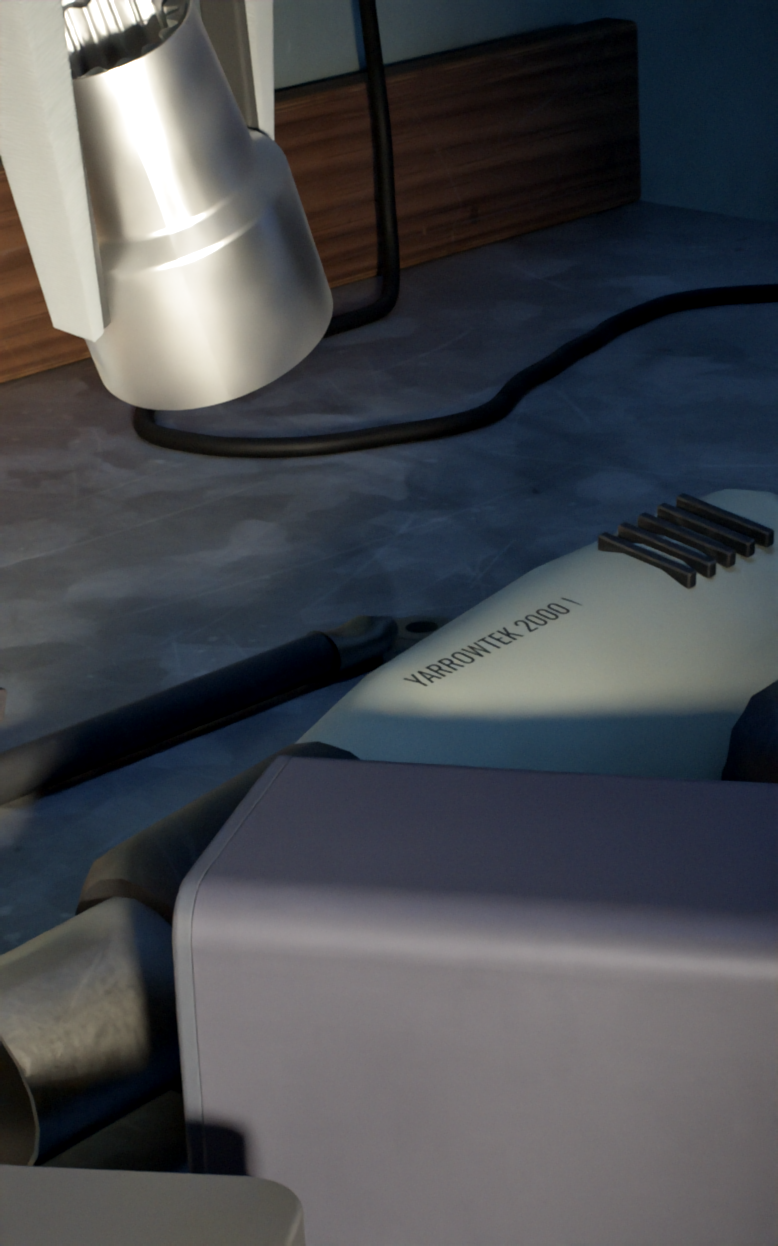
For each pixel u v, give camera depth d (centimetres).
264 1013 48.2
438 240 116.8
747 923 46.2
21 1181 44.2
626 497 90.1
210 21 38.0
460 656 60.8
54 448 97.2
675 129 129.3
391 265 110.9
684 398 98.9
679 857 48.4
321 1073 48.3
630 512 88.8
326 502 91.0
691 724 61.3
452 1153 48.1
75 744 72.3
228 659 79.6
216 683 75.2
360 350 106.0
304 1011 48.0
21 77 34.3
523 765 59.2
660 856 48.4
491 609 62.6
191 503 91.5
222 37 38.1
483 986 47.1
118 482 93.7
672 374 101.5
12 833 70.2
